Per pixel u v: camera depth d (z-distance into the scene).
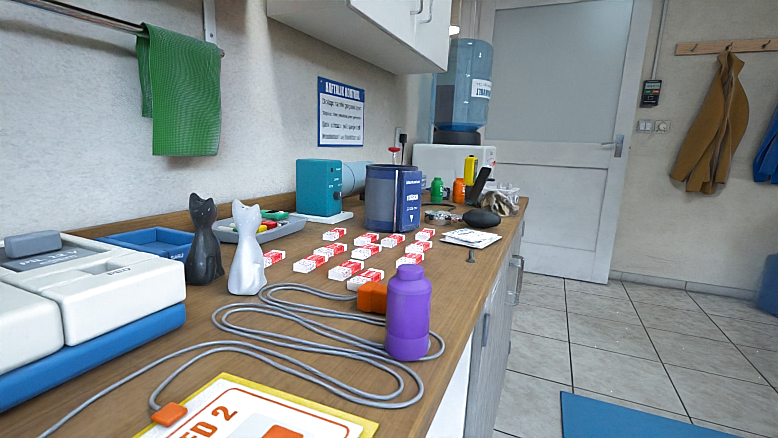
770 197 2.453
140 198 0.620
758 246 2.520
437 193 1.178
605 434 1.310
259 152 0.860
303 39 0.958
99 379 0.291
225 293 0.457
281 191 0.947
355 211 1.006
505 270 0.927
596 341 1.961
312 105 1.025
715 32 2.426
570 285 2.742
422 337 0.326
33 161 0.486
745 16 2.356
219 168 0.761
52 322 0.263
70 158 0.523
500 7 2.743
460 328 0.391
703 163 2.457
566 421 1.366
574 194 2.767
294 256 0.608
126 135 0.588
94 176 0.553
